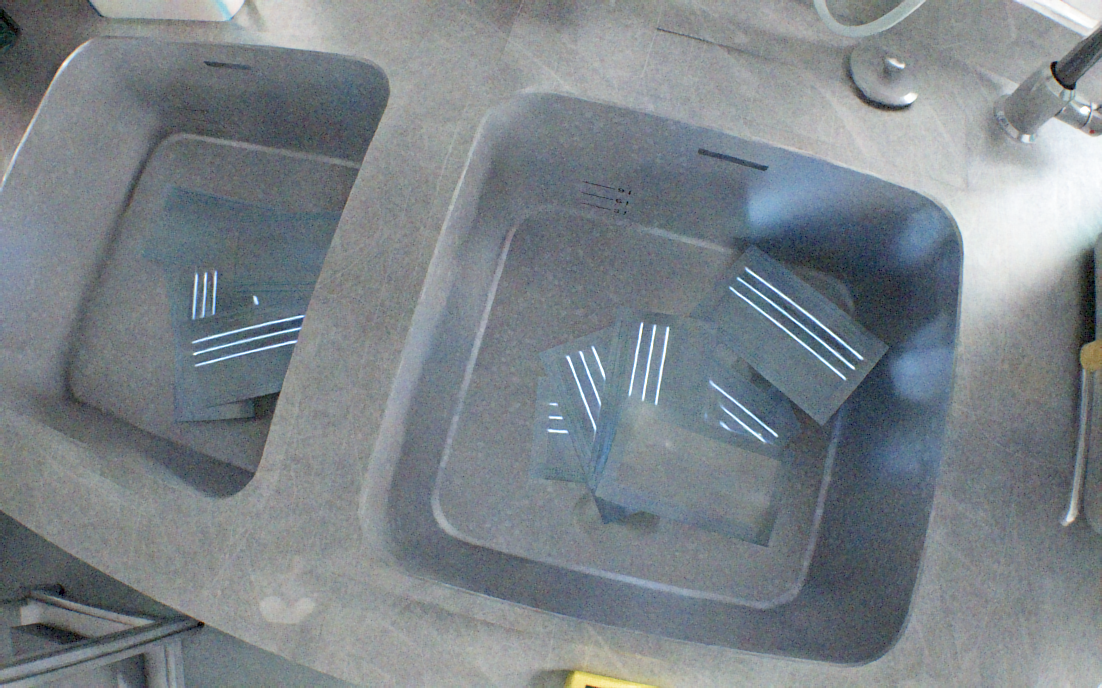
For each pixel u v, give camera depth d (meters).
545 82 0.497
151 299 0.665
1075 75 0.401
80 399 0.634
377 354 0.446
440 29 0.513
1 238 0.501
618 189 0.619
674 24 0.514
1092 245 0.470
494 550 0.600
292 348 0.639
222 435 0.629
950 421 0.432
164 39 0.520
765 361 0.609
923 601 0.401
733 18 0.517
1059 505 0.415
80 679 0.943
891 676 0.387
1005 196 0.479
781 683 0.390
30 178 0.522
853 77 0.497
